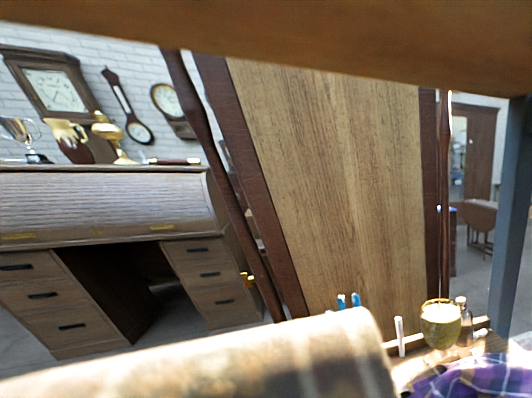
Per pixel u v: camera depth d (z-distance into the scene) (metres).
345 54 0.224
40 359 1.804
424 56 0.223
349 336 0.241
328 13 0.160
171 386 0.187
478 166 5.325
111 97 3.233
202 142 0.522
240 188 3.829
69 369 0.196
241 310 2.176
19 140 1.640
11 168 1.517
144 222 1.674
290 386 0.206
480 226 3.597
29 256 1.525
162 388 0.185
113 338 1.878
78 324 1.758
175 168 1.813
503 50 0.206
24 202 1.461
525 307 2.624
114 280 1.961
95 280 1.794
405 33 0.183
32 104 2.870
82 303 1.721
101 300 1.796
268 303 0.715
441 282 0.966
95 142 3.220
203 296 2.008
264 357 0.213
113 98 3.243
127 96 3.284
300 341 0.230
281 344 0.225
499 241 0.471
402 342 0.464
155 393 0.182
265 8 0.156
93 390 0.177
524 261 3.819
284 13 0.161
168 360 0.202
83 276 1.711
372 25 0.173
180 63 0.465
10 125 1.593
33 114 3.044
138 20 0.176
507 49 0.204
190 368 0.198
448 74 0.269
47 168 1.573
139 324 2.079
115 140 1.813
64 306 1.688
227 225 1.995
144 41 0.210
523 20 0.161
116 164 1.834
